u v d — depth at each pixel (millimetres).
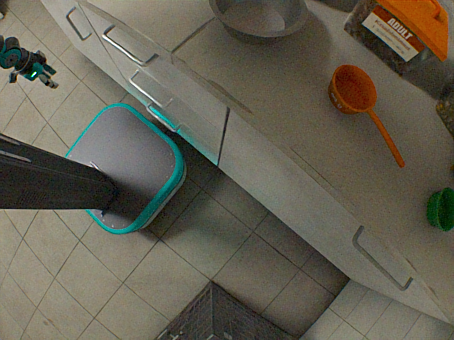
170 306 1154
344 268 996
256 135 462
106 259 1157
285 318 1182
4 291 1064
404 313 707
